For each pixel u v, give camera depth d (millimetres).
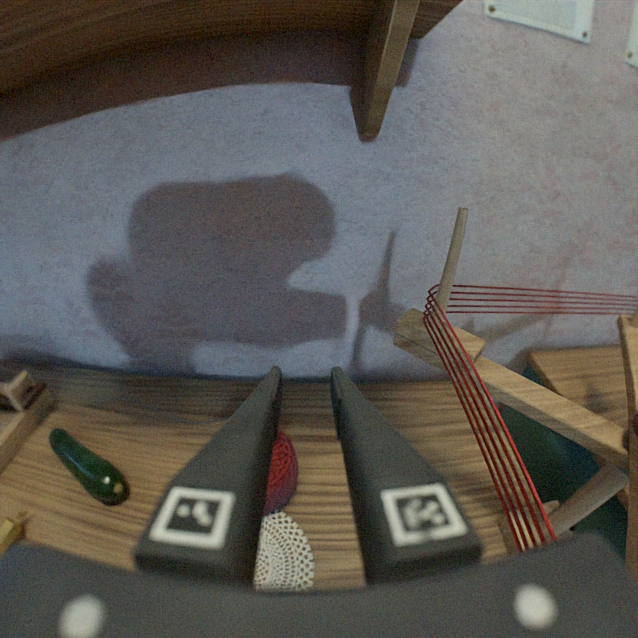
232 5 184
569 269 420
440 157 340
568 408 198
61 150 312
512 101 290
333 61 279
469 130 318
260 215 386
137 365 535
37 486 286
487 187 358
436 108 306
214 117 313
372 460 75
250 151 339
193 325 482
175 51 262
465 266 424
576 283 434
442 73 281
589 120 287
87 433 379
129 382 484
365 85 280
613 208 354
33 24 134
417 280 438
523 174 343
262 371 536
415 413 449
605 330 494
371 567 52
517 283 438
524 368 544
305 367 530
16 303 453
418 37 251
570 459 354
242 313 469
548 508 263
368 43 244
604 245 391
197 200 371
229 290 447
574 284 436
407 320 280
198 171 350
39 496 275
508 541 256
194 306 462
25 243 385
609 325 486
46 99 269
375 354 515
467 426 421
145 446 377
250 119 317
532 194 357
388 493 62
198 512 54
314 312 469
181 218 384
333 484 349
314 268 429
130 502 300
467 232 395
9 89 238
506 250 408
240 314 470
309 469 368
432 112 309
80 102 280
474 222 387
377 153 342
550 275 428
